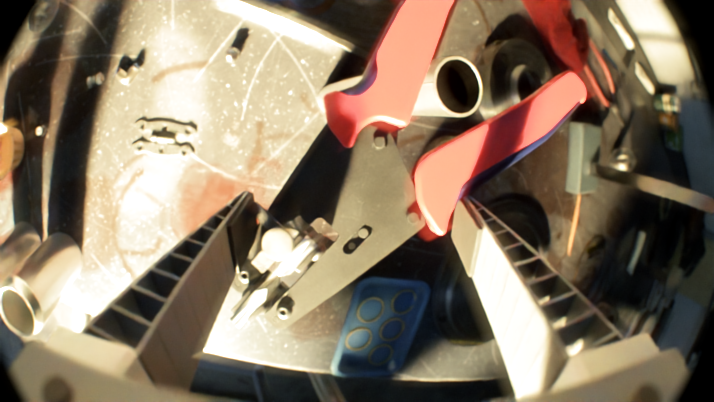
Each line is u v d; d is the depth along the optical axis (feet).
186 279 0.288
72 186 1.080
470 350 2.138
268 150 1.365
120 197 1.182
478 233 0.394
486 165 0.462
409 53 0.455
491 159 0.461
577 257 2.392
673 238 3.771
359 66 1.402
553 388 0.195
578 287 2.536
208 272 0.340
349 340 1.729
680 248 4.503
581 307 0.253
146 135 1.167
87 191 1.115
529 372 0.243
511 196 1.902
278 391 5.089
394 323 1.803
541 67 1.628
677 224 3.749
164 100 1.159
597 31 1.935
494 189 1.837
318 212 0.485
